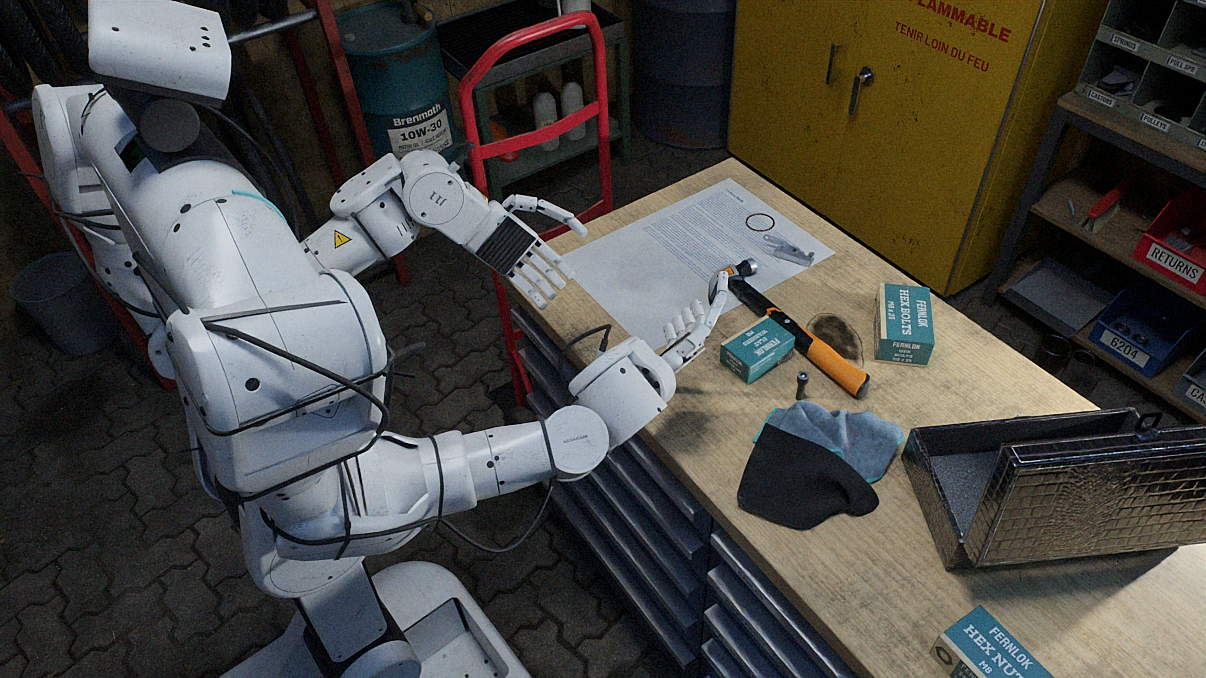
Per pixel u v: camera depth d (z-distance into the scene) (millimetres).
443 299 2817
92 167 846
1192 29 2000
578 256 1514
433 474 880
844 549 1077
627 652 1933
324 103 2909
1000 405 1229
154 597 2088
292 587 983
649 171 3286
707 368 1309
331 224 1069
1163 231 2221
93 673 1955
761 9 2770
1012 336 2581
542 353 1589
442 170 1045
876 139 2595
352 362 630
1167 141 1992
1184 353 2371
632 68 3617
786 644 1190
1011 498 883
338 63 2271
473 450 902
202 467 1071
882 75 2461
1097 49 2091
